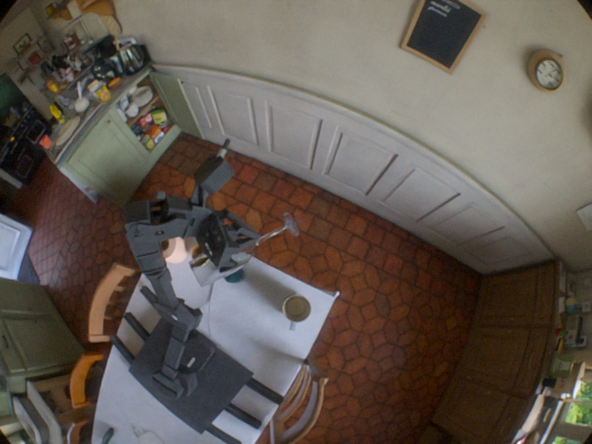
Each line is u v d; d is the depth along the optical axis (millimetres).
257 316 680
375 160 1149
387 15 441
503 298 1145
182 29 736
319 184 1675
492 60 359
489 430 537
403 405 1175
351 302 1445
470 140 701
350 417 1148
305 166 1559
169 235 244
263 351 642
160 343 581
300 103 1012
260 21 635
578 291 569
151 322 634
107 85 928
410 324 1406
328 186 1639
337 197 1697
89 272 1336
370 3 424
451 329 1391
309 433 1093
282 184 1704
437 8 323
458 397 1017
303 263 1516
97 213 1517
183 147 1782
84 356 459
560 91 223
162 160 1728
